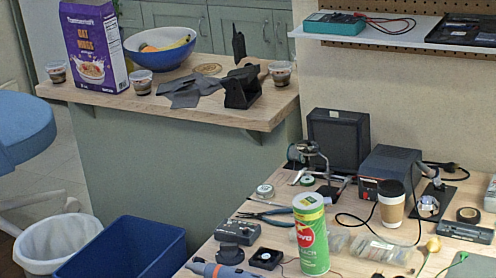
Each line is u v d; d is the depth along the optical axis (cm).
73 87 244.1
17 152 285.7
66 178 379.9
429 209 175.0
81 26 229.3
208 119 216.1
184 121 235.1
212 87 230.0
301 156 203.2
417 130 201.5
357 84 204.7
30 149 289.8
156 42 259.3
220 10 378.0
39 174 387.1
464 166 199.1
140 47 254.0
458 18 177.4
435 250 163.6
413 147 204.5
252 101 216.3
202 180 242.5
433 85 193.4
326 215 183.1
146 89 229.8
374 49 195.0
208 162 237.6
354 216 180.4
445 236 169.7
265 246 174.1
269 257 167.8
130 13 410.2
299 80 213.7
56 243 259.4
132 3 405.3
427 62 191.5
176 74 244.7
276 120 209.5
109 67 230.2
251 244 174.1
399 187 171.3
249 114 210.4
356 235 174.1
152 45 258.7
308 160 208.4
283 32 364.8
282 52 370.1
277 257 167.2
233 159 231.7
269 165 225.3
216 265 160.0
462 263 160.2
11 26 460.2
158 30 259.2
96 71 234.3
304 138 221.9
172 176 248.8
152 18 402.8
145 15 404.3
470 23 174.6
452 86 190.9
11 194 370.9
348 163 195.1
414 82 195.8
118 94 234.4
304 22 180.8
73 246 259.2
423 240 169.5
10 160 281.6
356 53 200.7
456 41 162.1
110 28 226.6
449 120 195.5
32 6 441.9
